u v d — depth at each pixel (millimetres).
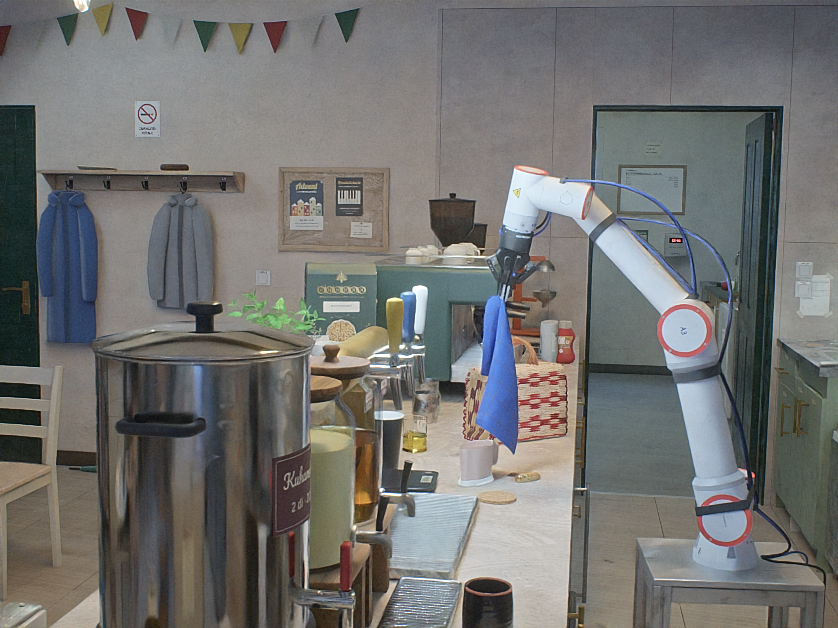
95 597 1796
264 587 1194
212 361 1139
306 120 5859
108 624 1211
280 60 5850
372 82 5781
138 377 1148
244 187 5951
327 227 5886
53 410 4476
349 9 5763
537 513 2331
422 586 1825
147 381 1144
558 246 5709
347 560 1247
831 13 5379
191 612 1164
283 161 5902
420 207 5805
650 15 5519
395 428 2658
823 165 5455
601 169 9933
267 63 5863
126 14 5964
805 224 5496
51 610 4067
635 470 6387
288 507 1212
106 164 6067
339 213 5863
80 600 4175
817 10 5388
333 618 1474
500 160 5713
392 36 5740
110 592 1203
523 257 2535
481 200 5750
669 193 9844
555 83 5629
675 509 5573
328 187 5863
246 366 1155
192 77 5938
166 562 1159
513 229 2496
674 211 9852
